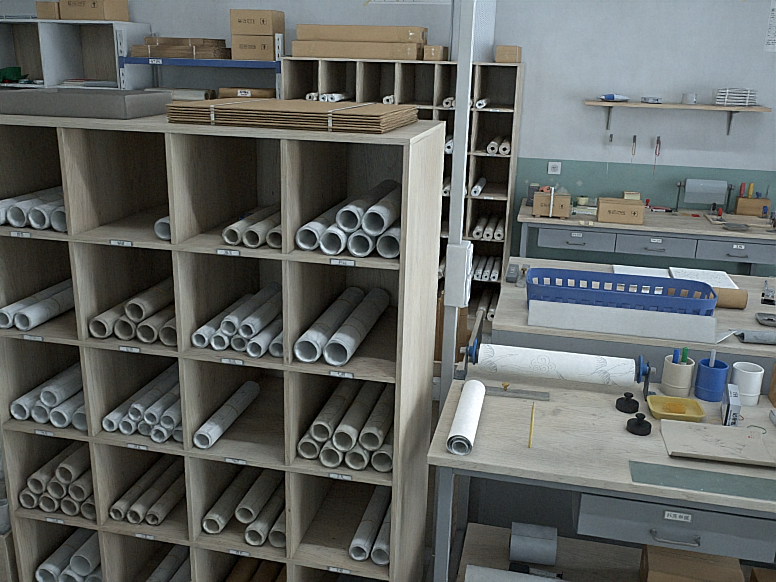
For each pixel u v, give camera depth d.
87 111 1.914
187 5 5.329
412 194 1.728
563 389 2.258
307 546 2.098
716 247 4.356
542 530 2.340
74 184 1.895
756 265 4.908
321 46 4.653
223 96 5.031
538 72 4.932
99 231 1.961
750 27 4.586
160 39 5.014
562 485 1.834
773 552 1.760
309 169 1.892
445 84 4.867
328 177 2.060
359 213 1.767
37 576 2.322
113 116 1.906
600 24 4.767
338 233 1.765
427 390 2.281
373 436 1.993
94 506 2.232
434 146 1.983
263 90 4.978
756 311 2.650
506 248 4.771
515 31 4.892
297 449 1.991
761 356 2.293
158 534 2.132
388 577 1.987
